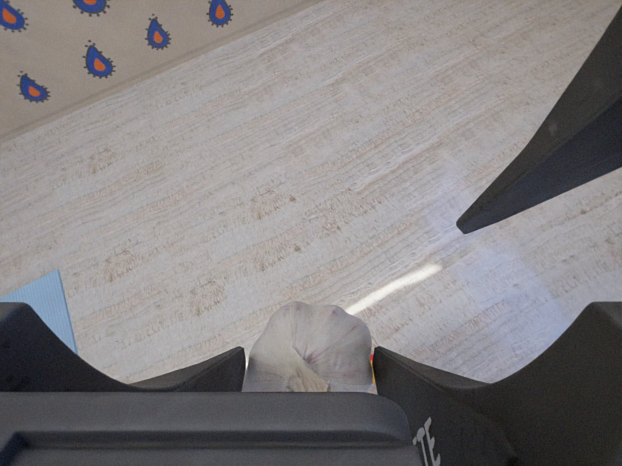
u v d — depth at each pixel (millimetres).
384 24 470
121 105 473
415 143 398
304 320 138
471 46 439
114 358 349
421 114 411
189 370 94
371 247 359
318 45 470
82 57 424
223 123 441
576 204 351
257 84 458
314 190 391
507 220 353
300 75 455
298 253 366
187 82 474
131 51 443
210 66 479
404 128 407
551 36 430
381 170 390
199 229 390
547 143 89
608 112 77
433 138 397
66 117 476
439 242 353
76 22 390
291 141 419
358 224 370
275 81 456
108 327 361
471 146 388
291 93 445
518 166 97
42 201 430
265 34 489
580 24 431
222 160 420
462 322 323
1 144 472
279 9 482
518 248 342
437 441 78
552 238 341
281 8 482
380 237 362
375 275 348
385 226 366
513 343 312
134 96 476
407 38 456
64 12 377
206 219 394
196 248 382
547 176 101
